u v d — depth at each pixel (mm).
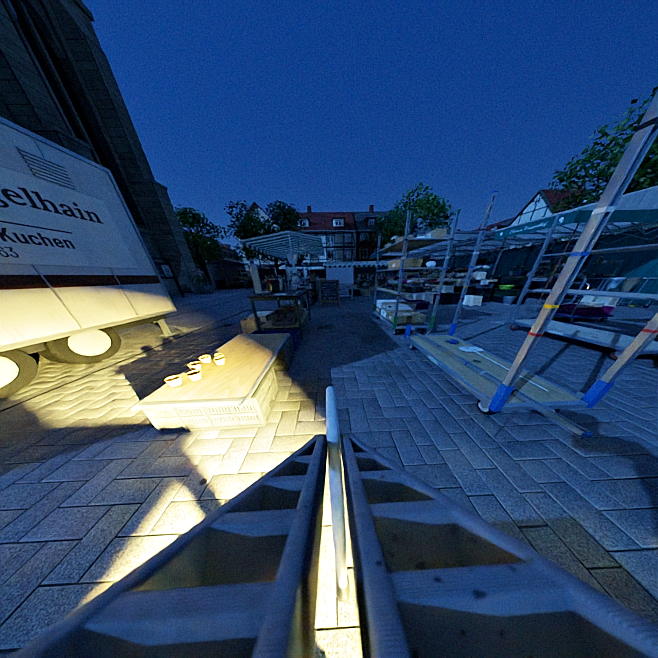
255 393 1072
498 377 1332
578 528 668
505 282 8080
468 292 5654
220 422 1118
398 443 1018
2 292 1463
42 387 1627
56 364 2071
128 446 1032
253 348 1677
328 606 520
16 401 1442
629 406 1259
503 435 1055
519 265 7038
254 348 1676
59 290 1773
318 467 52
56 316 1745
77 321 1884
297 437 1069
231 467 907
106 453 993
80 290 1922
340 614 507
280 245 5609
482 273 5516
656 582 549
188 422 1100
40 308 1651
